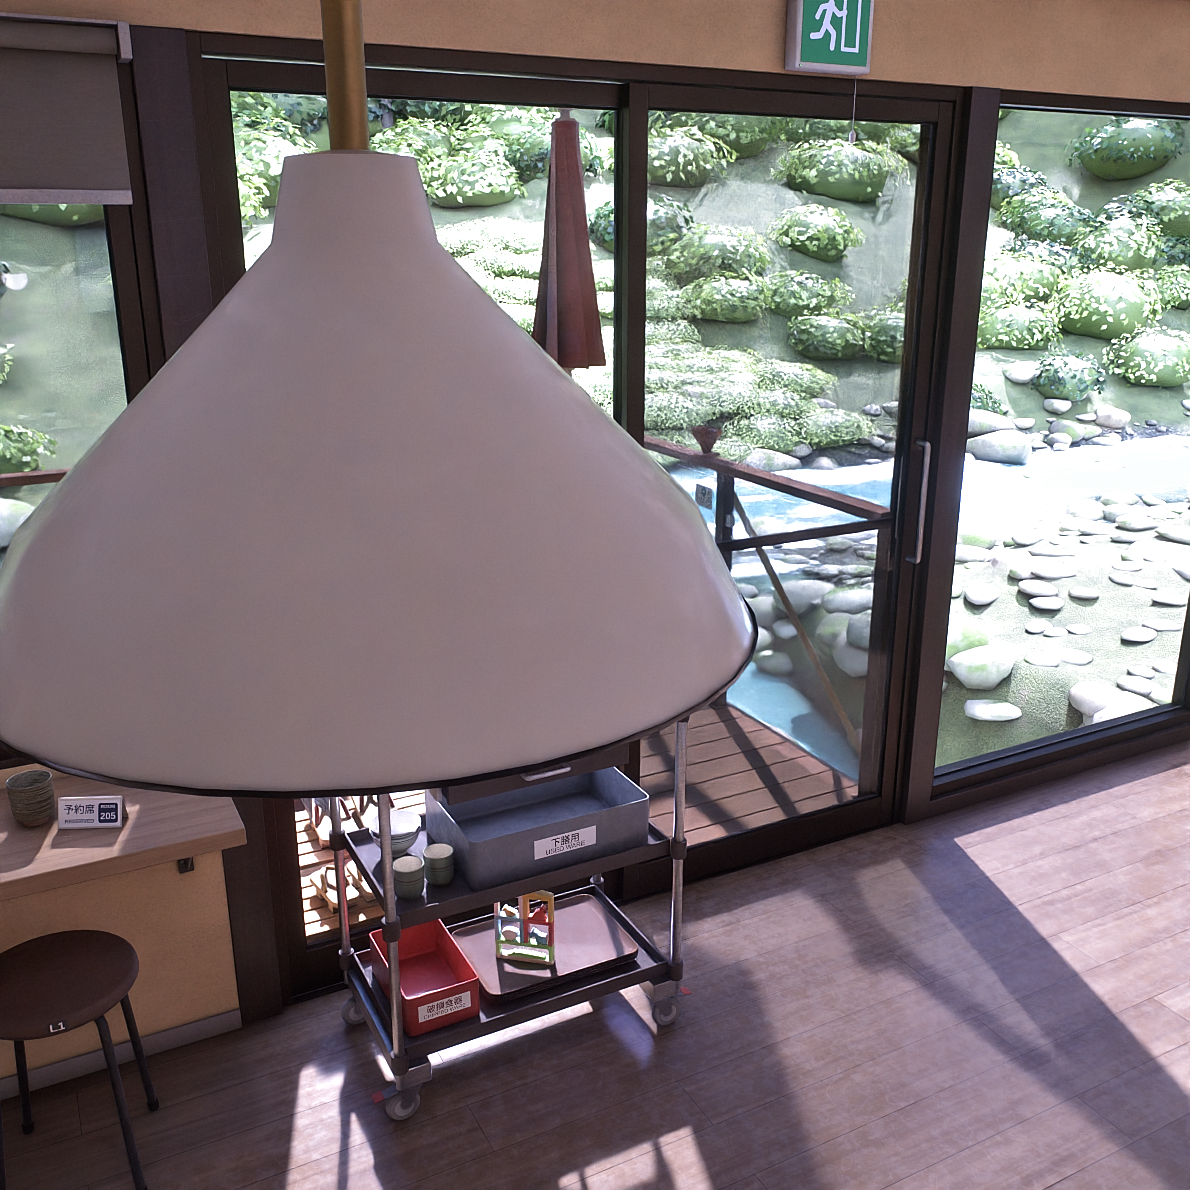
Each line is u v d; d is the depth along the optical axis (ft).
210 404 1.030
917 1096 8.266
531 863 8.084
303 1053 8.715
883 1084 8.383
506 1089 8.343
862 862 11.334
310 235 1.097
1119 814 12.254
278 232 1.124
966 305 10.486
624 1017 9.105
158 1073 8.511
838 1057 8.658
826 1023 9.030
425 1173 7.600
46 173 6.862
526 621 0.959
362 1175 7.585
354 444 0.990
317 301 1.062
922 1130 7.953
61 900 8.089
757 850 11.273
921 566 11.227
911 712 11.691
